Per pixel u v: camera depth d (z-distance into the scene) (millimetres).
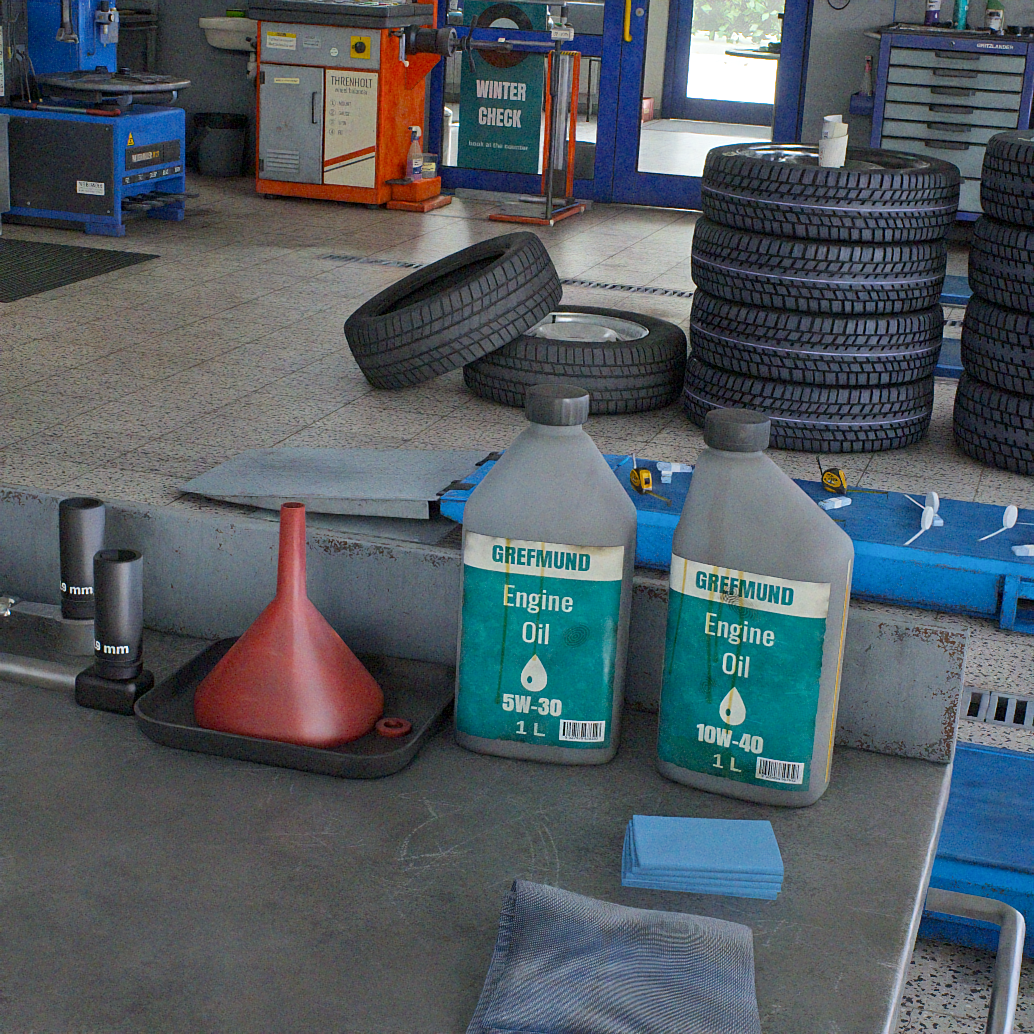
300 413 5403
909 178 5078
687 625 1116
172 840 1048
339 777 1130
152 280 7214
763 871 1016
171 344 6173
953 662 1177
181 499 4559
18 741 1161
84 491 4581
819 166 5081
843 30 9203
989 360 5146
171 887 997
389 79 9118
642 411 5632
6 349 5984
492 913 989
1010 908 1134
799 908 1010
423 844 1058
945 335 6977
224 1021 880
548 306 5575
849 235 5087
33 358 5885
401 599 1282
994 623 4011
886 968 956
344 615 1298
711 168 5320
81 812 1075
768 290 5157
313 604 1303
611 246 8555
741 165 5166
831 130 5316
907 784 1167
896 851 1080
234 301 6907
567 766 1167
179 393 5554
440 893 1006
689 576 1108
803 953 966
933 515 4220
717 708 1119
